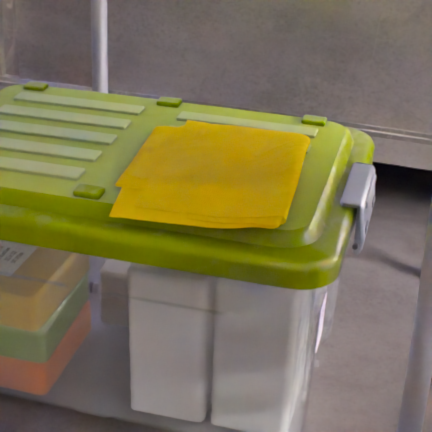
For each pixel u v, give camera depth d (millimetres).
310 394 1207
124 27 1560
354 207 1025
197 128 1149
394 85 1468
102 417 1154
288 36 1483
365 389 1219
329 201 1027
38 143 1114
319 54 1482
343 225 996
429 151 1472
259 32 1495
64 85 1641
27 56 1640
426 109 1470
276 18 1476
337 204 1036
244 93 1551
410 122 1488
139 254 962
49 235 982
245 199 982
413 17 1410
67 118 1187
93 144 1126
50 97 1253
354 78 1483
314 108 1526
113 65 1598
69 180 1035
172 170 1041
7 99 1255
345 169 1119
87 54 1603
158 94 1598
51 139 1136
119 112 1218
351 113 1511
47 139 1136
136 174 1030
